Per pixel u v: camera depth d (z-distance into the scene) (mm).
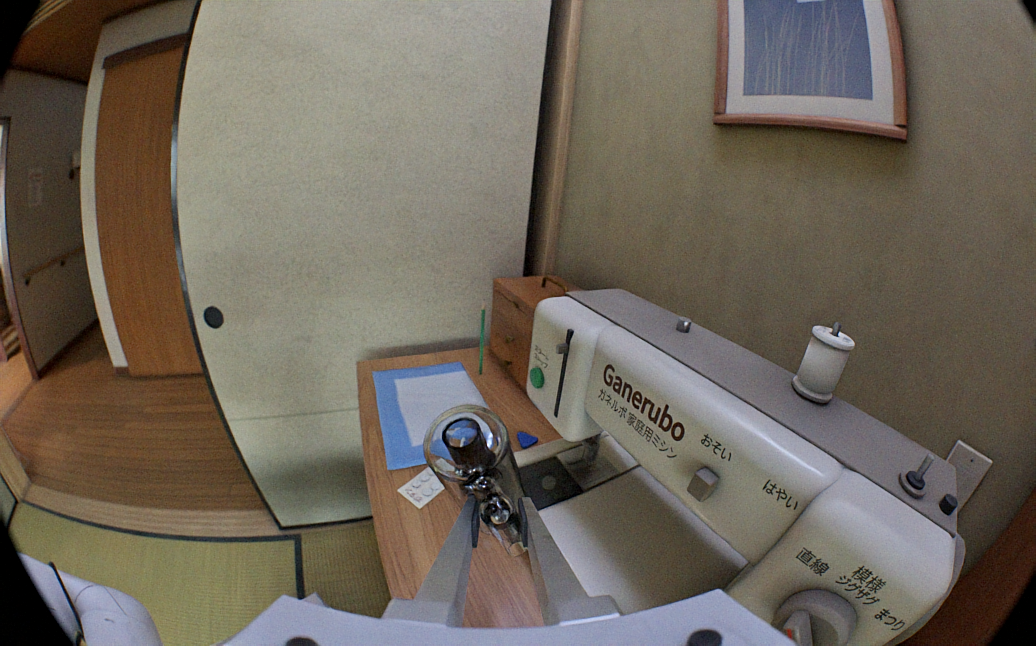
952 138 139
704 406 176
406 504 369
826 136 296
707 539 268
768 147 377
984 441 108
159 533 495
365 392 581
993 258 117
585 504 321
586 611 53
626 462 386
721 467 158
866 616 51
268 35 417
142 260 1041
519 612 251
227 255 537
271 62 448
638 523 296
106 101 577
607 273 727
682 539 272
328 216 631
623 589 222
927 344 203
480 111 709
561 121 784
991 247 118
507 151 776
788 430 144
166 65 766
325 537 822
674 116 517
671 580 227
